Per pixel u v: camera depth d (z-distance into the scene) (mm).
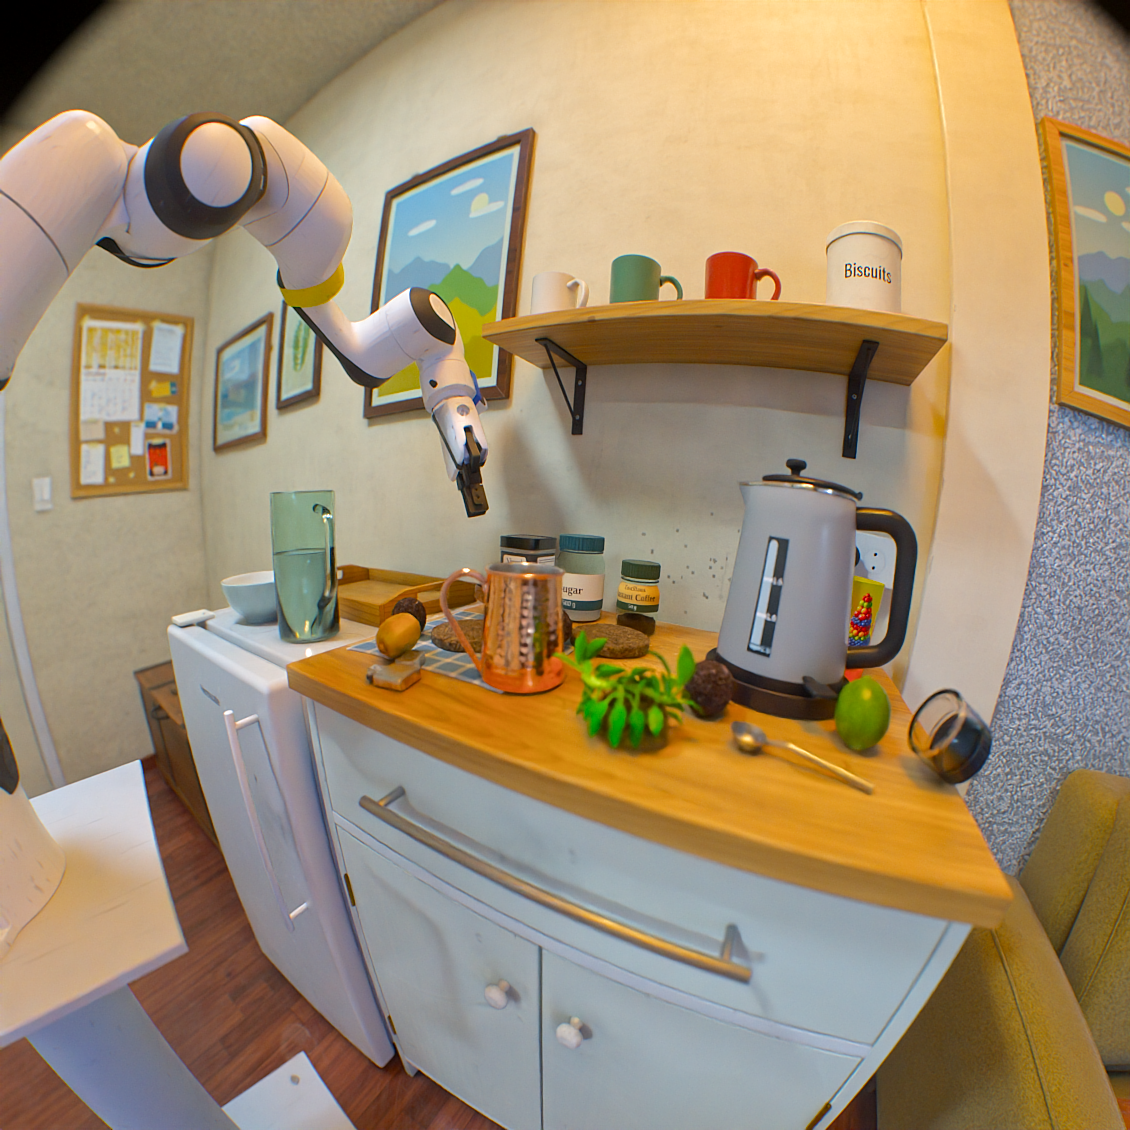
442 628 565
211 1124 313
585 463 779
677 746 362
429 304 530
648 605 647
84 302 764
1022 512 484
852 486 609
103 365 926
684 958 276
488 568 430
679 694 467
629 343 602
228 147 172
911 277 478
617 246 647
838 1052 292
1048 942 407
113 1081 205
